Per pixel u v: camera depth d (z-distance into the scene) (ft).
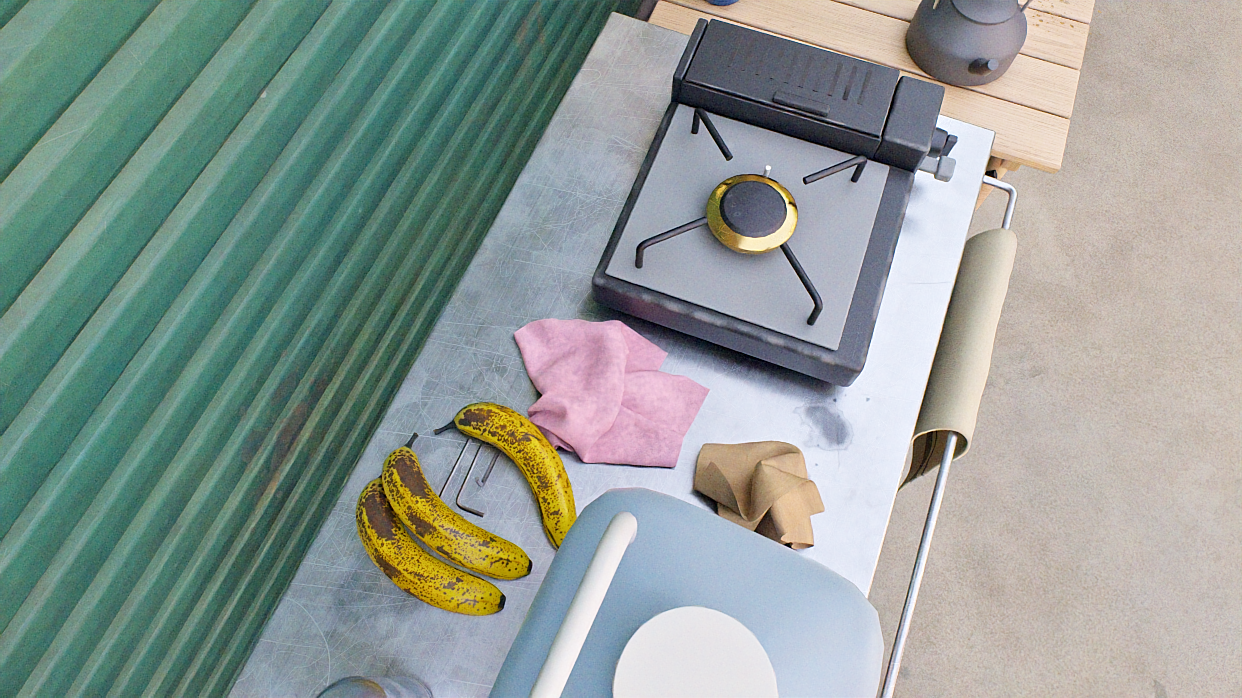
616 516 1.524
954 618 4.787
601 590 1.429
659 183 2.662
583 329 2.583
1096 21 6.736
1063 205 5.985
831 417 2.557
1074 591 4.849
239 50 2.450
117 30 2.011
